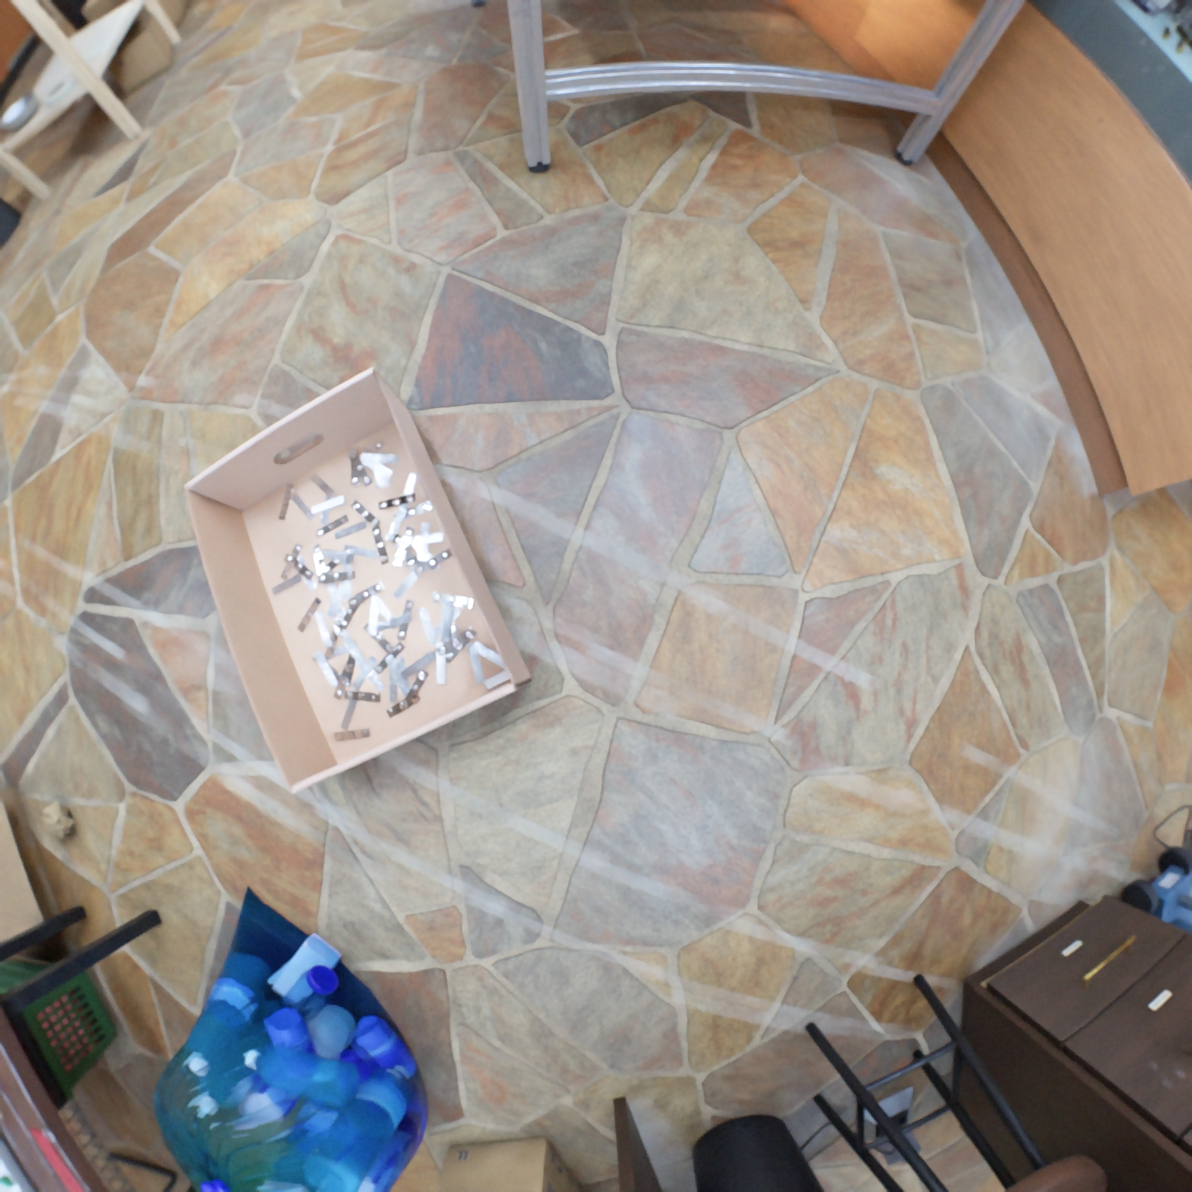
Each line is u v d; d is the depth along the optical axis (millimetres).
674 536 775
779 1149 575
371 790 743
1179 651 755
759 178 840
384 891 731
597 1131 683
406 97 871
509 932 724
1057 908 711
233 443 791
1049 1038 438
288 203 841
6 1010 318
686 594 768
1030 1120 411
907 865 729
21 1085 270
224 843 733
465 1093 694
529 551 773
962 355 807
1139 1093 256
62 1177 250
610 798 743
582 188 834
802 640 762
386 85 878
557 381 797
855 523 777
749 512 778
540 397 794
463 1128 682
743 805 741
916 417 794
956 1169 639
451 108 863
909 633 762
